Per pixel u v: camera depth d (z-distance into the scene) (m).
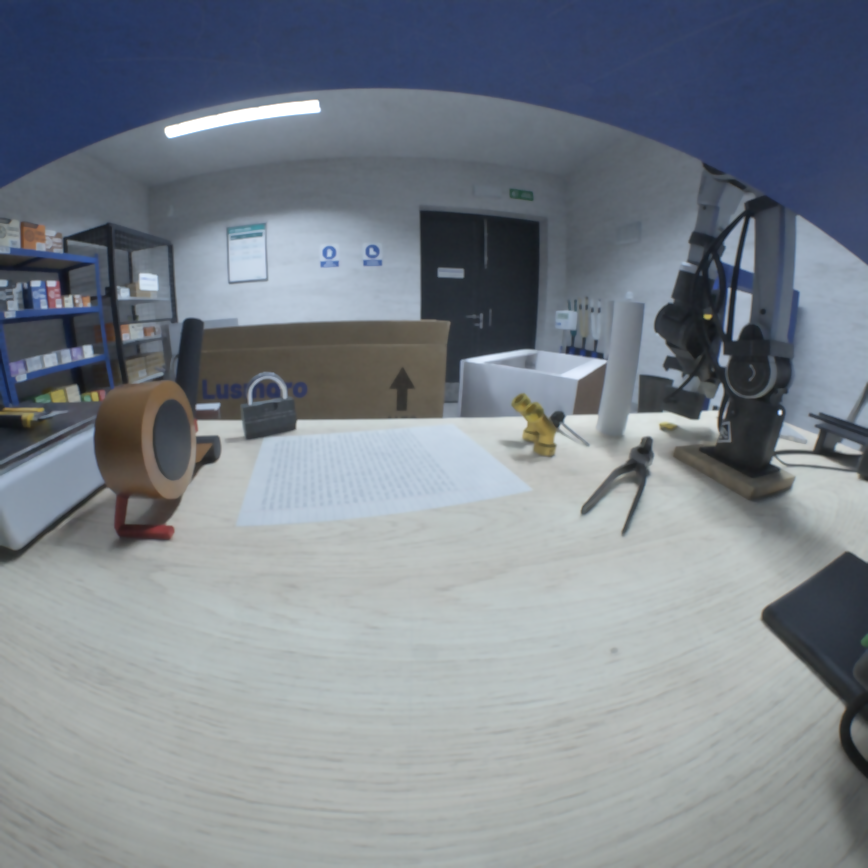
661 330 0.368
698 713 0.071
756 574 0.129
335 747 0.096
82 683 0.103
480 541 0.232
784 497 0.194
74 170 1.748
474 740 0.095
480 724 0.102
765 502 0.198
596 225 2.383
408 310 3.222
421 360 1.560
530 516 0.256
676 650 0.107
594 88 0.056
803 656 0.062
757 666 0.075
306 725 0.106
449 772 0.083
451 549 0.226
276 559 0.219
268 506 0.287
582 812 0.054
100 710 0.093
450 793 0.074
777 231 0.167
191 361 0.355
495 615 0.163
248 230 2.980
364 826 0.064
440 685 0.124
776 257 0.177
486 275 3.302
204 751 0.088
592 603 0.157
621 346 0.384
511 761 0.083
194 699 0.111
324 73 0.065
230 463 0.374
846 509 0.136
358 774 0.085
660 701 0.086
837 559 0.092
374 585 0.195
